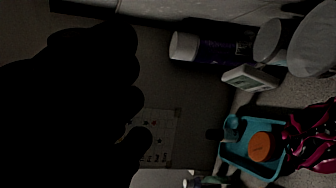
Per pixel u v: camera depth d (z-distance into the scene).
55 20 0.432
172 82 0.518
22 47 0.224
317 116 0.283
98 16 0.499
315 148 0.290
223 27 0.452
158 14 0.410
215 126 0.585
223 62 0.461
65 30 0.059
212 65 0.515
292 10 0.326
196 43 0.428
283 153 0.378
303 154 0.300
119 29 0.061
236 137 0.509
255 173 0.444
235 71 0.411
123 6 0.385
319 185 0.338
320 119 0.274
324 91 0.332
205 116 0.568
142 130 0.118
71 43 0.054
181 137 0.584
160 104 0.536
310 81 0.354
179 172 1.142
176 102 0.540
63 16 0.431
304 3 0.298
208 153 0.618
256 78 0.400
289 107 0.391
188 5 0.349
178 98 0.537
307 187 0.357
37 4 0.280
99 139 0.095
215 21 0.417
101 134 0.096
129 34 0.062
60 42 0.054
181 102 0.542
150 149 0.584
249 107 0.492
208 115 0.568
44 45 0.322
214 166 0.633
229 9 0.348
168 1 0.341
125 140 0.119
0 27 0.171
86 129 0.076
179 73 0.511
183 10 0.374
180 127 0.571
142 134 0.117
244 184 0.507
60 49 0.051
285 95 0.400
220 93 0.547
